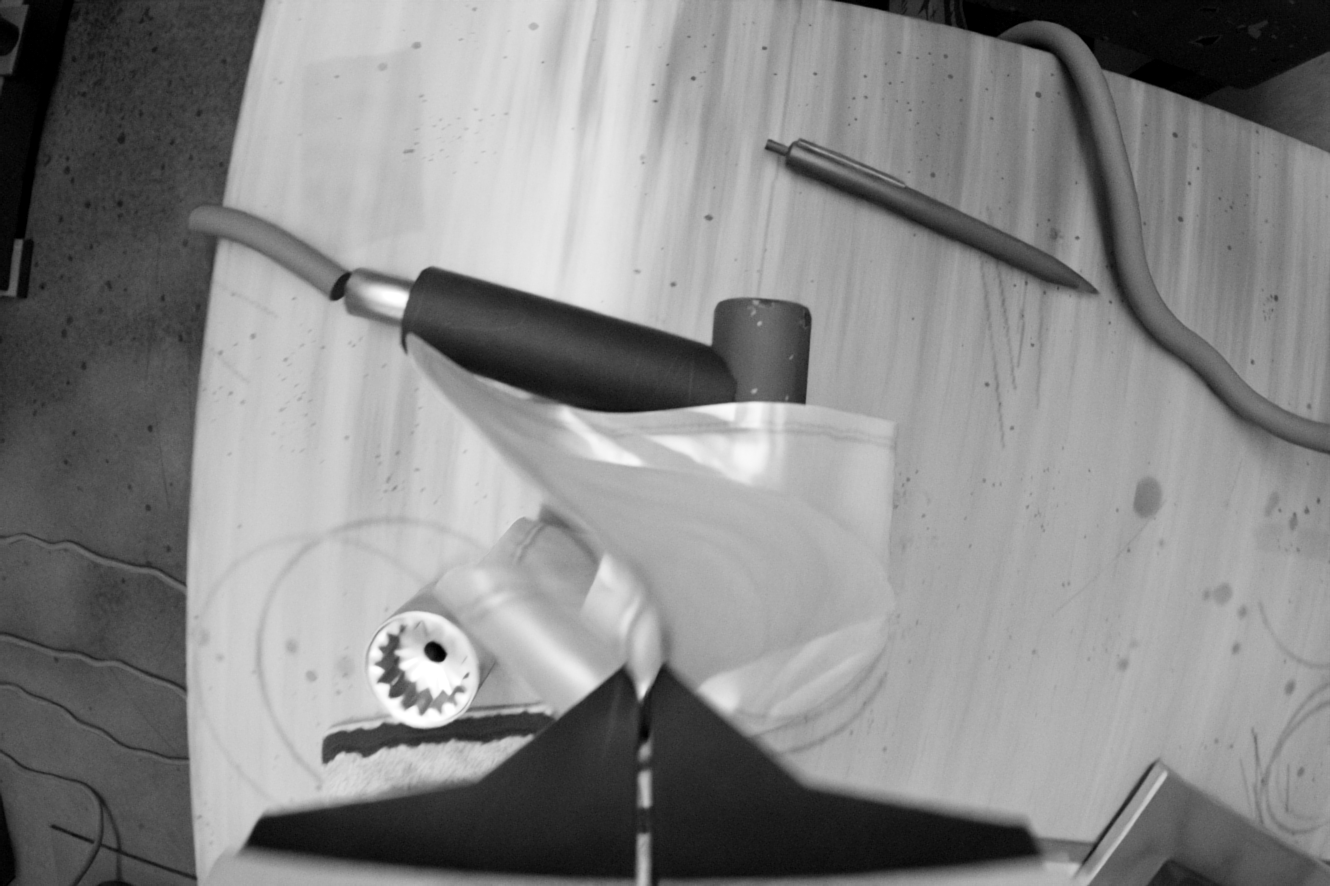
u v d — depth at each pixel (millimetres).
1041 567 298
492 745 302
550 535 258
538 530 260
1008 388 292
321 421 297
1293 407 290
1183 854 295
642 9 281
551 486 143
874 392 293
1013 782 307
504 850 69
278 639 306
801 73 283
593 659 132
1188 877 280
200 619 306
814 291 290
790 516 202
